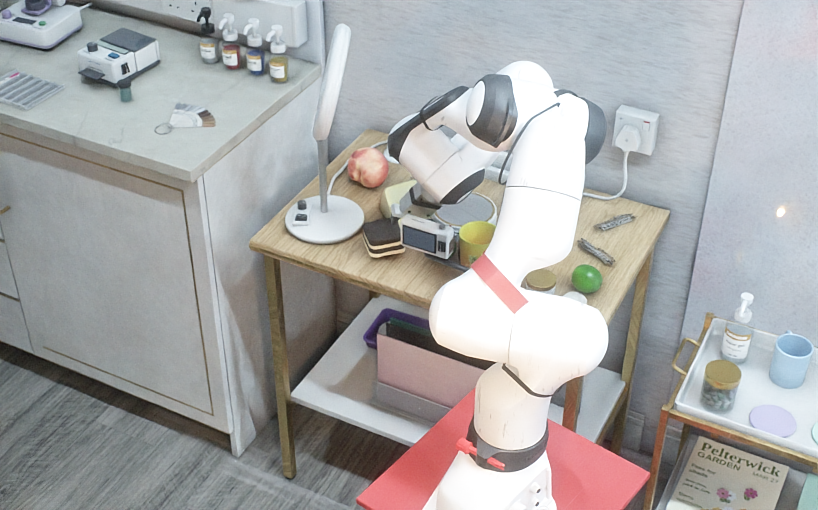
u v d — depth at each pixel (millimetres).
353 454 2950
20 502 2821
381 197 2497
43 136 2582
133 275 2702
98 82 2677
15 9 2857
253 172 2613
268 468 2911
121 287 2750
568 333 1575
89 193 2615
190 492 2848
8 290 2992
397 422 2685
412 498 1819
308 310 3072
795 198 2371
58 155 2594
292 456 2841
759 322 2576
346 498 2833
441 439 1921
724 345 2436
